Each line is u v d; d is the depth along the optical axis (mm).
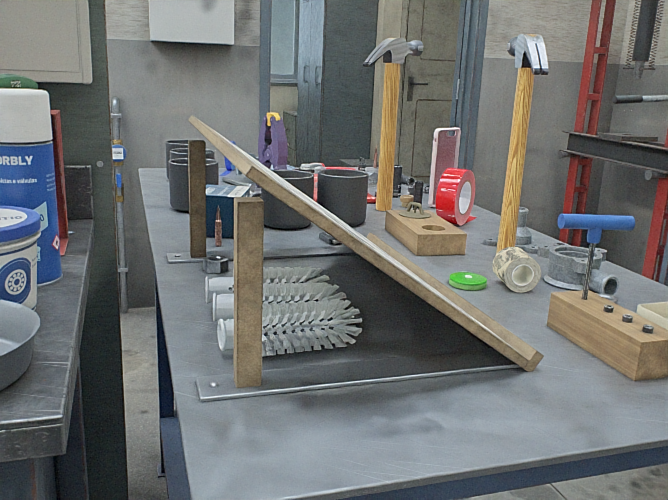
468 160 3374
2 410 450
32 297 606
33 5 812
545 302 828
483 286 865
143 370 2470
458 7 4966
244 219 532
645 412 567
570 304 710
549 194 3585
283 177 1184
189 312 745
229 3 2743
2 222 578
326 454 486
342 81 4966
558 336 722
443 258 1000
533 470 535
